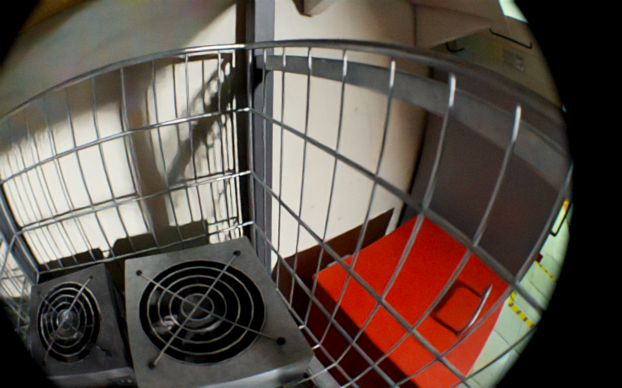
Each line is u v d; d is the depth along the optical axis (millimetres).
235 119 298
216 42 240
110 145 231
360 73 126
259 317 211
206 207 333
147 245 311
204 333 169
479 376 341
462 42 414
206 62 247
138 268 208
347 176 448
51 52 130
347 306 321
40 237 203
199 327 168
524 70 245
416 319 277
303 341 156
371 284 354
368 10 303
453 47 473
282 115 204
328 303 359
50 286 159
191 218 329
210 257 233
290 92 316
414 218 501
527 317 425
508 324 479
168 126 260
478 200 401
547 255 688
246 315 188
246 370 132
